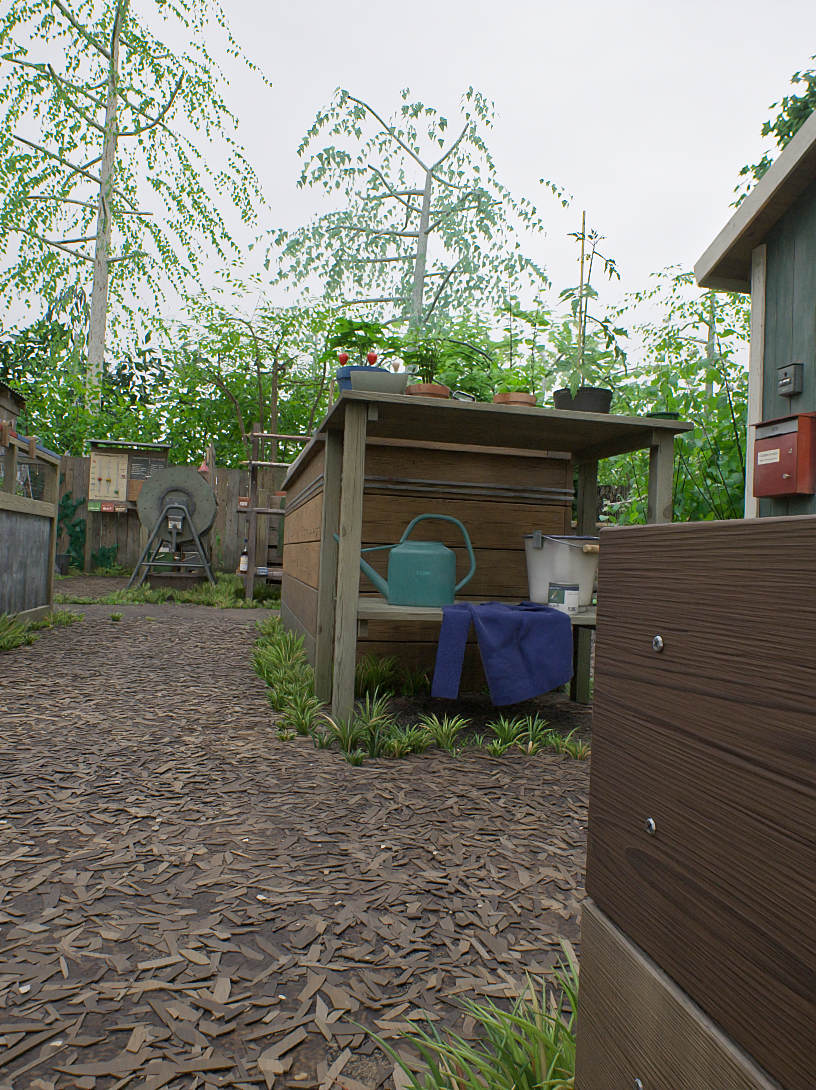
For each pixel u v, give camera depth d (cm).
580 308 217.7
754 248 394.7
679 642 36.1
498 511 242.3
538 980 75.1
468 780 142.2
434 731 166.6
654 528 38.8
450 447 235.7
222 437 1154.1
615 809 41.2
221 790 130.1
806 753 27.7
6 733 161.8
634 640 40.2
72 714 182.8
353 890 93.8
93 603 519.1
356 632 170.8
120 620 414.7
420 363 214.2
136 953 77.1
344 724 158.0
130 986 70.6
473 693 236.7
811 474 343.4
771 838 29.2
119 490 977.9
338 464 212.1
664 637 37.4
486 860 104.6
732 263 404.4
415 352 207.7
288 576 364.9
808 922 27.1
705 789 33.5
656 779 37.4
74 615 397.8
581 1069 43.3
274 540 628.8
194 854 102.9
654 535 38.7
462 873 100.0
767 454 360.9
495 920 87.3
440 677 171.9
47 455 367.8
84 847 103.2
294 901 90.0
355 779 140.8
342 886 94.7
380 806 126.3
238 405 1001.5
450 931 84.3
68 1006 67.5
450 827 118.0
